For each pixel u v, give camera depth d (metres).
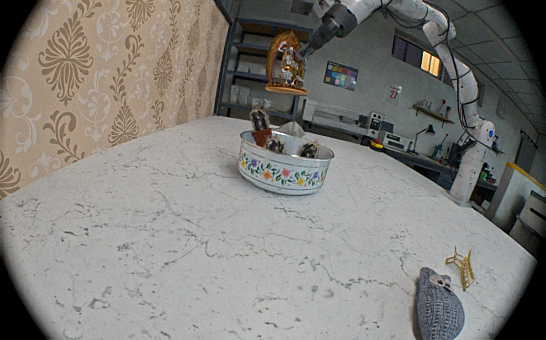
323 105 1.892
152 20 0.398
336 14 0.308
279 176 0.337
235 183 0.369
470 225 0.342
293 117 1.916
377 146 1.220
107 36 0.272
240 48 1.901
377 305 0.148
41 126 0.178
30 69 0.123
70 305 0.073
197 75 0.858
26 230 0.099
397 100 2.104
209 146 0.568
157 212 0.231
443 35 0.365
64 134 0.238
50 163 0.211
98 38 0.249
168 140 0.548
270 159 0.332
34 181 0.173
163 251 0.174
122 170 0.309
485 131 0.396
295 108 1.884
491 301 0.110
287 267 0.194
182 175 0.352
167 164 0.384
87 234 0.149
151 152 0.428
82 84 0.255
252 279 0.170
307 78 2.134
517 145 1.954
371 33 1.853
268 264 0.194
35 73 0.136
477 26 0.955
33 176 0.170
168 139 0.558
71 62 0.207
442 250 0.240
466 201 0.480
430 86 1.972
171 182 0.317
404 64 1.931
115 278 0.121
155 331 0.093
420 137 2.229
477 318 0.096
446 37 0.355
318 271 0.193
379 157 1.018
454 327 0.081
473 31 1.075
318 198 0.375
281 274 0.183
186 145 0.535
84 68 0.245
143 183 0.289
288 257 0.209
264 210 0.299
